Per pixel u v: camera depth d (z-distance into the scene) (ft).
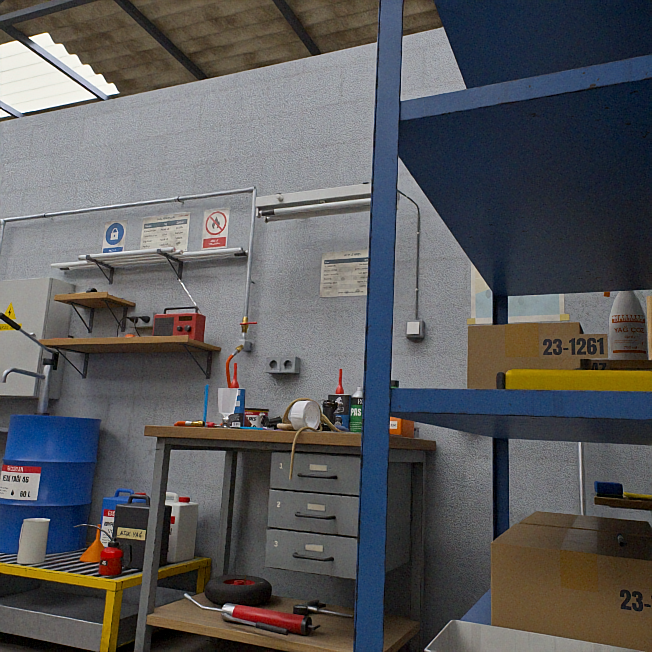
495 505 5.365
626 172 3.141
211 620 7.281
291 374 9.342
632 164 3.055
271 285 9.778
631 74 2.404
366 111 9.703
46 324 10.815
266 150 10.311
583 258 4.502
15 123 12.900
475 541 7.883
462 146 2.950
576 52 4.250
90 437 9.709
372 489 2.477
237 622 7.190
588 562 2.950
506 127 2.763
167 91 11.428
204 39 20.013
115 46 20.657
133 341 9.526
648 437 3.526
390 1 2.880
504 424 2.990
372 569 2.417
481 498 7.951
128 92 23.327
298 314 9.491
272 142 10.294
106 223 11.387
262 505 9.119
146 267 10.838
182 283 10.033
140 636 7.364
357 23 18.714
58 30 20.052
